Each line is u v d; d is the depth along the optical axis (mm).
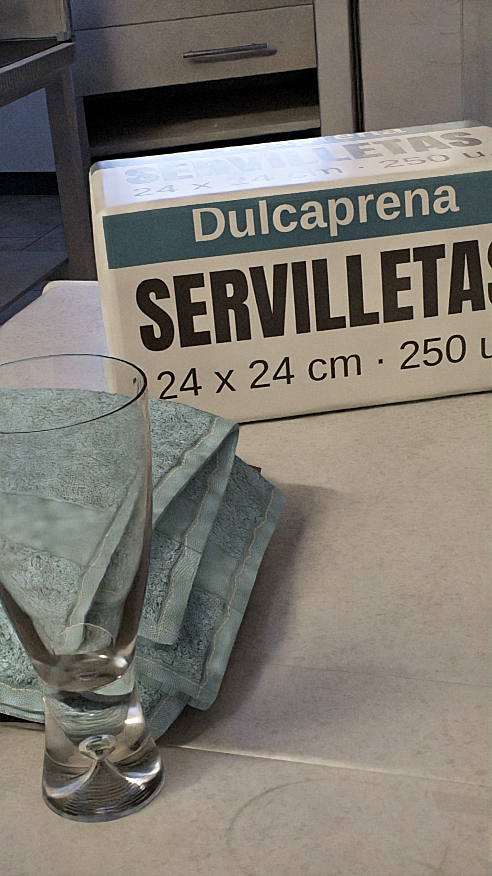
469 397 769
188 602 533
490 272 738
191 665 512
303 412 759
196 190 717
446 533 627
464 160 728
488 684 518
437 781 469
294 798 466
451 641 545
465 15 937
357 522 644
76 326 939
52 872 442
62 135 3200
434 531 630
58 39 3125
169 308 722
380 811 456
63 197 3266
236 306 726
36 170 4841
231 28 3418
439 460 698
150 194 717
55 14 3162
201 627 527
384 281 731
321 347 741
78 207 3265
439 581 588
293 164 753
